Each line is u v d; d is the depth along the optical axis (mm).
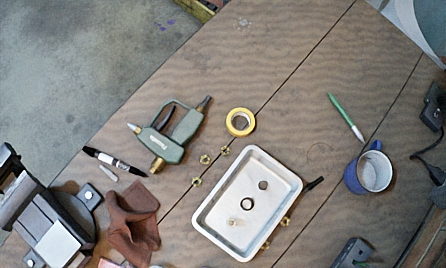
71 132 1688
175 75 795
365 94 791
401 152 757
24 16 1867
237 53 811
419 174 744
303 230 714
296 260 698
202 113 774
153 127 765
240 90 788
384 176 696
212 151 753
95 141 755
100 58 1789
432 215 697
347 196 732
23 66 1780
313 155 754
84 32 1830
